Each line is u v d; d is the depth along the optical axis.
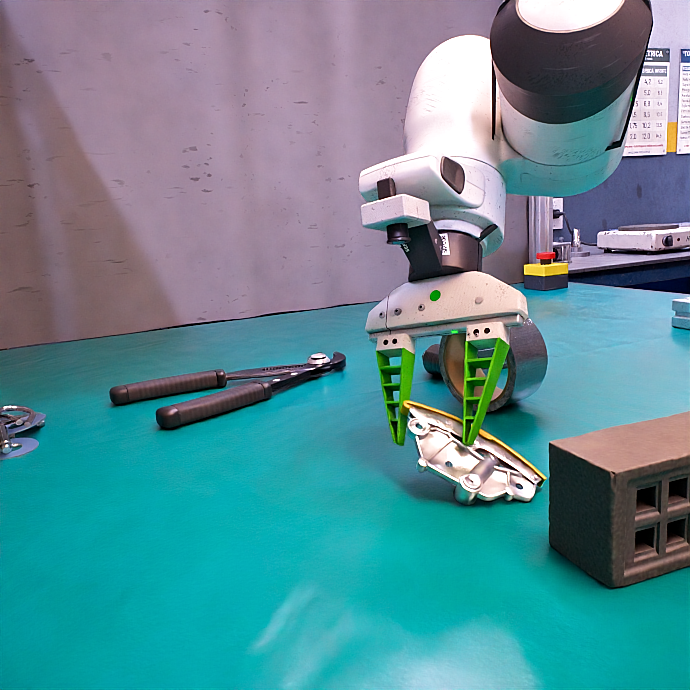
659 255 1.886
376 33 1.296
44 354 1.049
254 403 0.683
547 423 0.559
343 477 0.476
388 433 0.562
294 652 0.288
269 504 0.439
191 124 1.194
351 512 0.419
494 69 0.438
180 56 1.166
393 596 0.325
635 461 0.313
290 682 0.270
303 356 0.895
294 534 0.395
